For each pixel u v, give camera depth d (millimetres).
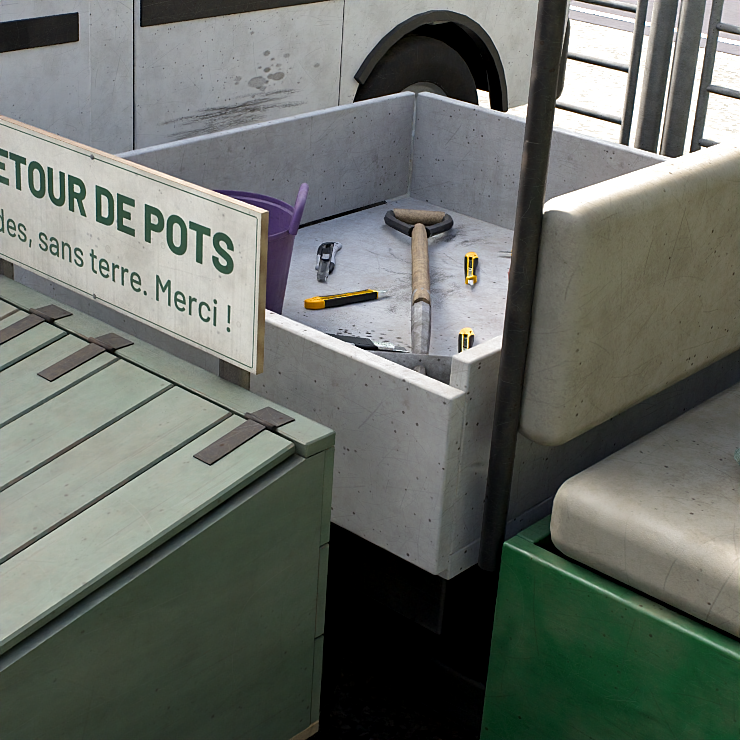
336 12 4213
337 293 2758
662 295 1883
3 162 1946
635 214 1764
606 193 1750
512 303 1748
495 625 1902
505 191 3144
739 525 1706
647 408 2231
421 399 1845
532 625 1858
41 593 1451
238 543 1599
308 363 1968
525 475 2012
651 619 1726
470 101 4850
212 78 3931
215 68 3928
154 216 1763
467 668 2242
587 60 5475
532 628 1859
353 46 4318
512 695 1917
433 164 3258
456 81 4765
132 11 3655
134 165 1768
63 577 1469
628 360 1870
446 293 2793
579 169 3000
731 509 1740
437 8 4554
